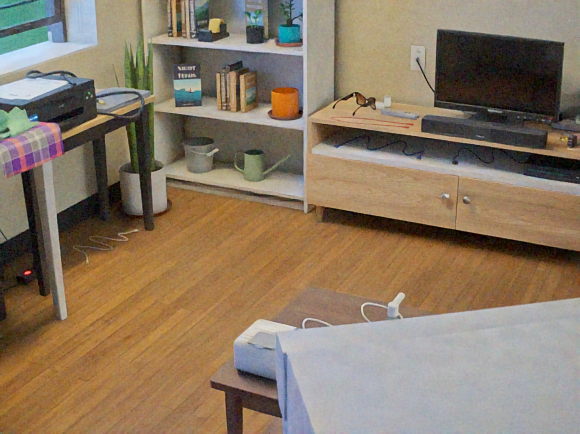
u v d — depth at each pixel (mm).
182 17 4137
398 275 3485
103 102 3492
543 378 1204
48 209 2986
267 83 4299
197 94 4274
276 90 4113
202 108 4264
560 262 3567
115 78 4091
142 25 4207
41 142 2828
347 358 1270
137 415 2610
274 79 4273
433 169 3627
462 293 3329
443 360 1259
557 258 3604
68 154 3877
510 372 1222
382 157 3738
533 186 3448
